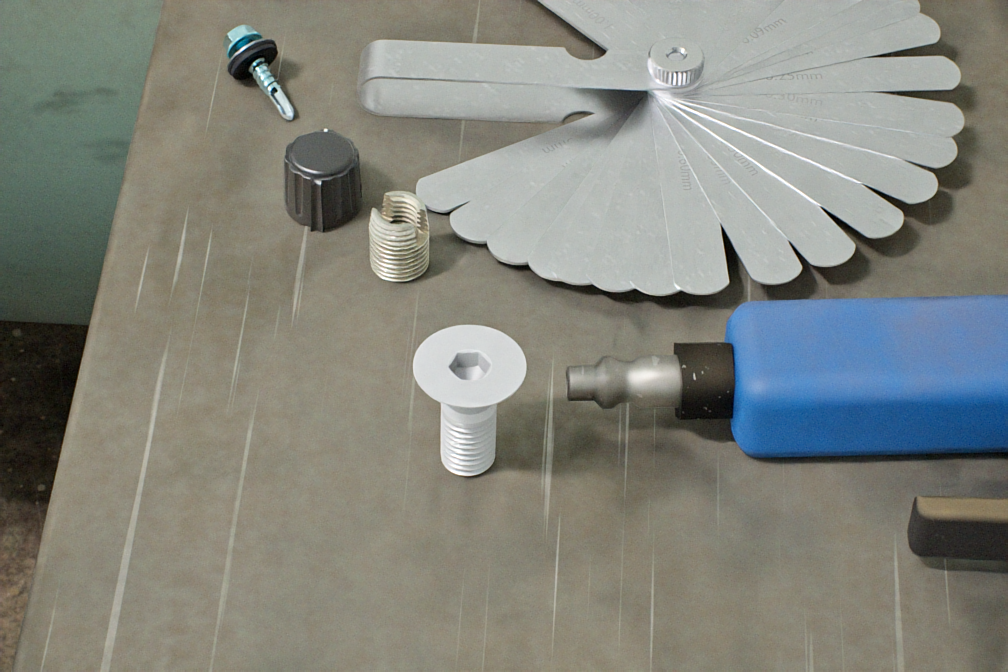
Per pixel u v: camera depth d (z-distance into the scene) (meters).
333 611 0.560
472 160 0.655
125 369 0.607
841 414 0.579
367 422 0.597
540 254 0.629
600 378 0.585
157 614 0.558
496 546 0.573
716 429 0.598
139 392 0.602
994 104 0.678
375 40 0.689
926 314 0.590
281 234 0.638
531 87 0.676
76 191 1.312
